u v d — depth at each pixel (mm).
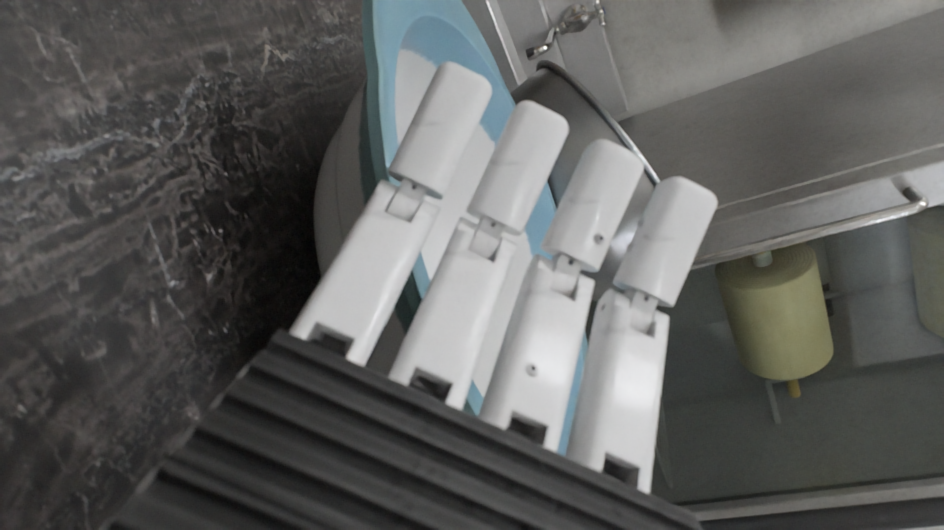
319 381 80
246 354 232
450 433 86
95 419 172
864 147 807
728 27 1250
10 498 148
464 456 80
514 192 131
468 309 118
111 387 179
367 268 116
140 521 52
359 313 110
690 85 1323
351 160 236
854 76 1029
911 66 968
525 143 132
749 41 1256
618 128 426
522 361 116
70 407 166
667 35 1280
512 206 131
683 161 1017
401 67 319
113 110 206
